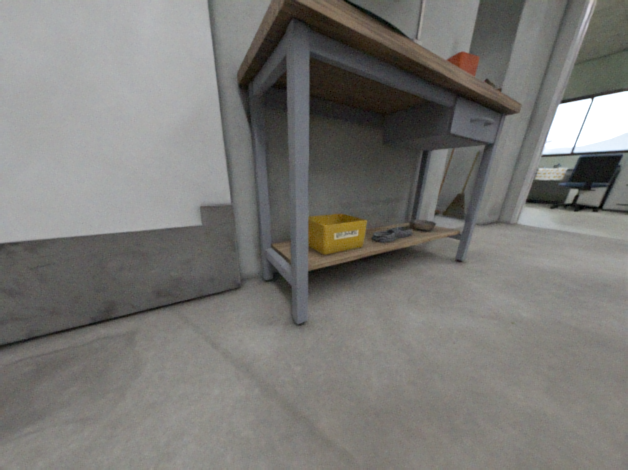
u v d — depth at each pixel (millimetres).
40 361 523
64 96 489
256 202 877
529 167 2140
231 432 387
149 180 615
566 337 641
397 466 346
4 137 463
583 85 3904
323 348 581
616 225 2361
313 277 990
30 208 512
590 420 418
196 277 764
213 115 650
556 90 1912
